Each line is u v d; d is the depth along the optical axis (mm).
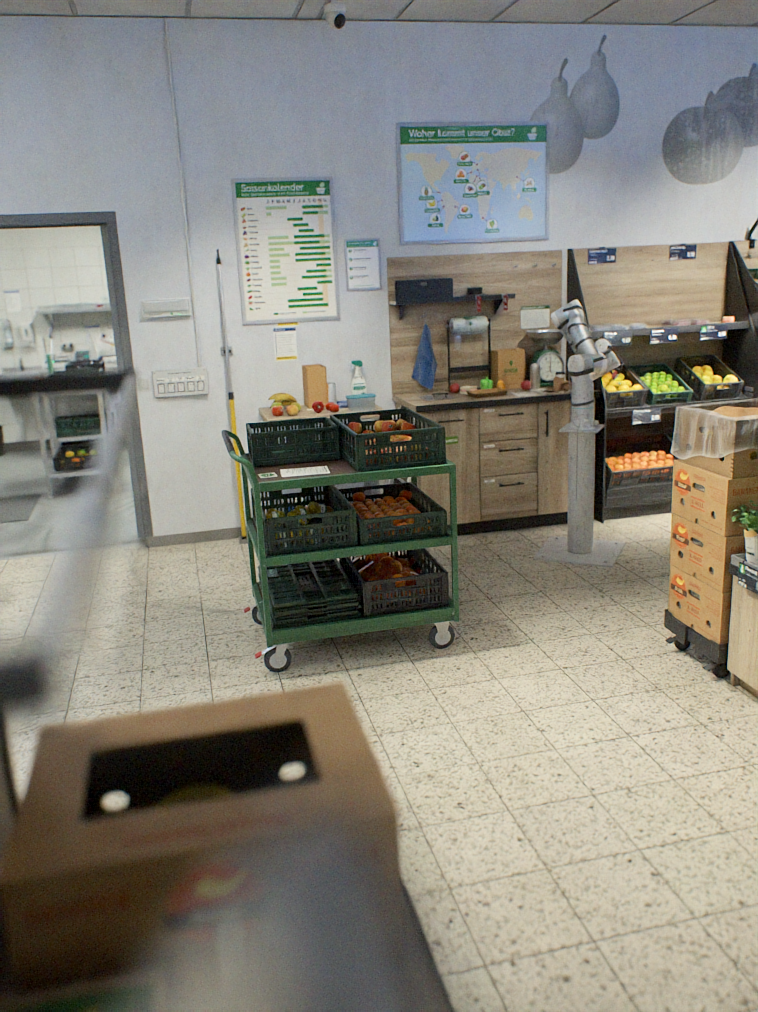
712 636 3631
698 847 2638
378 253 5713
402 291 5672
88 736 1377
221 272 5505
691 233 6195
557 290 6049
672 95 5917
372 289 5761
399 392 5967
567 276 6047
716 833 2698
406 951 134
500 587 4833
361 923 138
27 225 5301
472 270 5877
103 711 3647
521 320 6039
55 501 7221
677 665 3815
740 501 3447
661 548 5353
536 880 2529
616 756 3140
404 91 5515
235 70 5263
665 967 2198
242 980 174
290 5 4987
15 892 1056
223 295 5532
